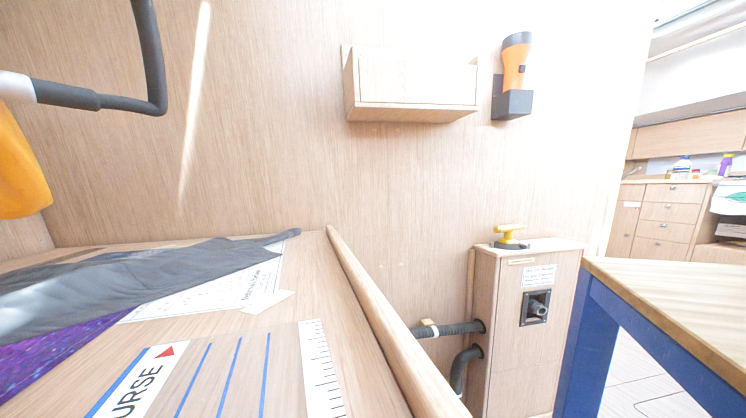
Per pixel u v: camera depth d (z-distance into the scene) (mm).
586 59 598
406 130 553
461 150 591
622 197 2019
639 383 932
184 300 227
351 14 477
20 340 168
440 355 737
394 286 646
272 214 540
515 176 638
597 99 631
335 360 142
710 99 1668
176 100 455
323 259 340
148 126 456
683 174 1742
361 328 173
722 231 1585
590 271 284
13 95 81
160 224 500
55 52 407
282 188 530
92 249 445
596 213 723
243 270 305
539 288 636
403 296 660
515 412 740
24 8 387
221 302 220
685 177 1748
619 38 602
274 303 214
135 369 138
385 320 153
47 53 405
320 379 126
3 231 395
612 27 591
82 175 454
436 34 517
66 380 134
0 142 76
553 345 700
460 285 688
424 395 99
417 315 684
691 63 1630
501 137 604
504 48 525
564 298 663
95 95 93
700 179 1602
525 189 654
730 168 1702
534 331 671
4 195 92
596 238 747
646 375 968
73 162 447
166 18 424
